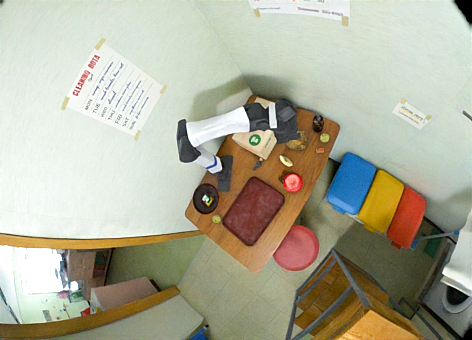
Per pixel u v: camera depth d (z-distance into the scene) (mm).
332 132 682
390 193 685
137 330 910
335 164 1244
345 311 409
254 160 836
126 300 1305
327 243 1152
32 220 289
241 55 644
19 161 218
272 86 778
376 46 233
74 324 543
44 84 210
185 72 563
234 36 530
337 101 577
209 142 892
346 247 1070
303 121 756
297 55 473
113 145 485
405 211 612
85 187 451
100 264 2259
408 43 144
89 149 417
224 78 735
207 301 1494
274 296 1232
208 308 1470
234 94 852
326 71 462
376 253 928
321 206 1239
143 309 1148
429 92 191
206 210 880
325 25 285
